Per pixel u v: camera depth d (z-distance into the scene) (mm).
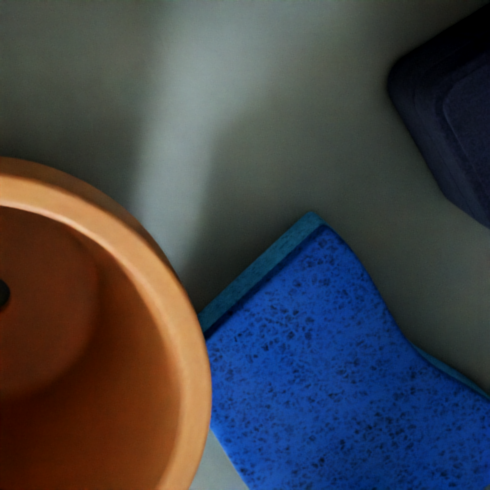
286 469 382
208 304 392
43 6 366
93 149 378
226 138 383
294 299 370
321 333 374
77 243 375
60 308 380
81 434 349
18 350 381
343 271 370
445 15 384
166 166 382
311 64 382
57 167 377
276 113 383
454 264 404
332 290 371
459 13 385
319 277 369
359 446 384
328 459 384
